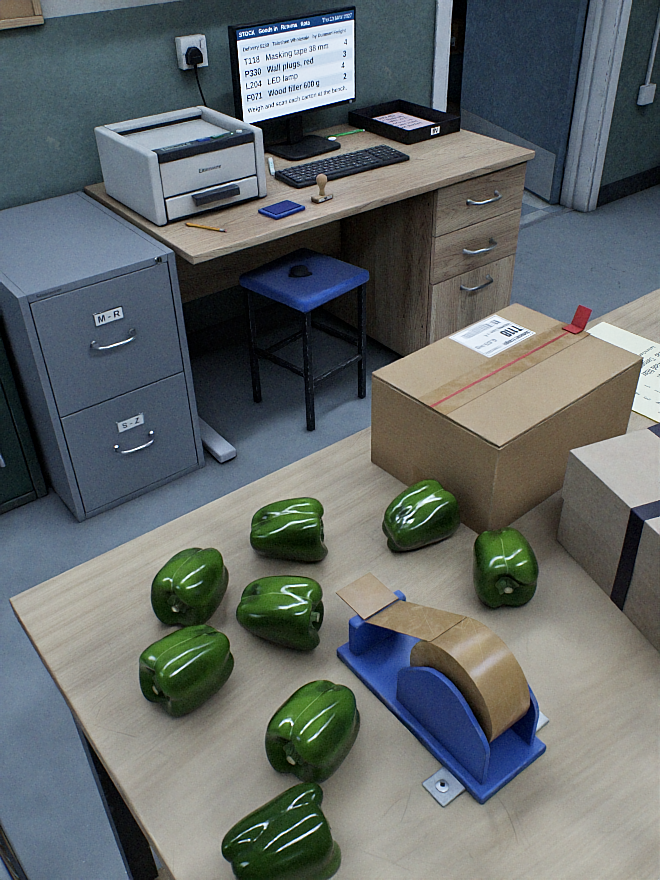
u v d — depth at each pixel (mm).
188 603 890
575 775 774
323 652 897
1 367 2182
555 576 981
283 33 2523
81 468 2273
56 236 2230
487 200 2640
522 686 735
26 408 2347
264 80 2553
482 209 2706
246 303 2616
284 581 885
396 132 2802
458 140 2815
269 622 865
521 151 2703
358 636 857
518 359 1099
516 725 791
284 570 999
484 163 2613
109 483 2357
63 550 2268
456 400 1023
